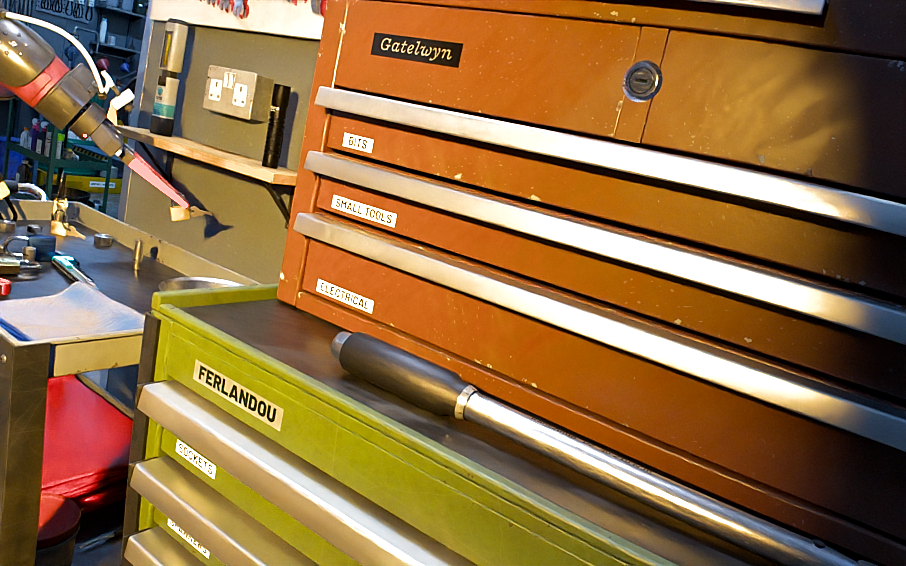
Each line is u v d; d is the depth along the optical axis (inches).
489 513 15.82
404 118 21.90
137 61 269.92
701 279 16.97
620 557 14.09
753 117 17.02
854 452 16.05
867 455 15.89
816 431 16.53
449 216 22.31
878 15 15.32
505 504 15.57
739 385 16.57
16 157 223.28
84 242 47.24
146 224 58.79
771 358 26.25
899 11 15.09
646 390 18.90
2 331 25.47
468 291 20.78
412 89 22.85
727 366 16.76
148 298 38.51
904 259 15.33
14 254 39.42
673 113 18.12
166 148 49.34
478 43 21.36
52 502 34.24
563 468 17.68
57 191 173.90
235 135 51.80
